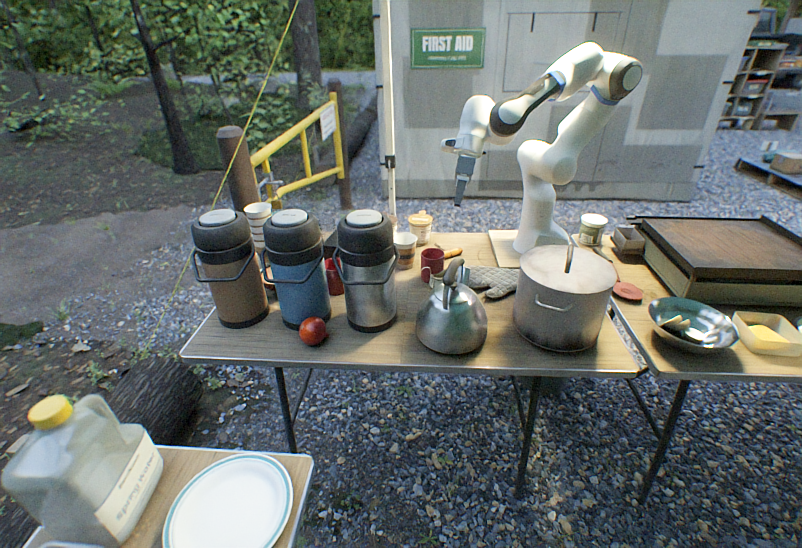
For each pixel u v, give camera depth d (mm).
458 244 1568
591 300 927
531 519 1369
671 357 1013
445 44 3208
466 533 1336
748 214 3524
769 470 1494
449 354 1044
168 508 712
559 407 1768
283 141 2090
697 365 987
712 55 3123
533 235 1405
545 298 958
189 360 1058
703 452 1569
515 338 1091
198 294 2597
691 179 3661
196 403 1731
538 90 1086
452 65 3279
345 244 993
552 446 1605
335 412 1783
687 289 1153
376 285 1045
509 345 1068
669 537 1303
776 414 1705
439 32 3171
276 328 1148
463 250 1525
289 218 1008
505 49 3191
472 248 1538
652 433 1652
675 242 1296
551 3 3016
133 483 680
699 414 1722
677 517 1359
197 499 720
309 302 1094
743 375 958
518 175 3753
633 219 1456
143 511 708
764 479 1463
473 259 1465
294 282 1014
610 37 3100
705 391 1827
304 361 1033
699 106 3327
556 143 1252
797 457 1528
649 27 3054
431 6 3089
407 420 1740
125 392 1512
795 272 1087
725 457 1542
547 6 3029
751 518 1350
